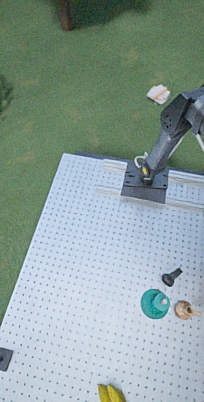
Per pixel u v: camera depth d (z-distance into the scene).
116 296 0.785
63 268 0.824
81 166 1.003
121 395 0.654
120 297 0.783
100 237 0.871
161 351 0.718
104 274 0.815
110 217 0.904
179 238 0.867
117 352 0.718
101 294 0.788
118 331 0.741
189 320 0.753
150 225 0.889
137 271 0.818
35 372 0.698
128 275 0.813
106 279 0.808
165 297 0.669
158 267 0.824
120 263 0.830
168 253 0.844
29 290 0.795
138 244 0.859
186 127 0.565
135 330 0.742
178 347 0.722
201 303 0.774
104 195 0.944
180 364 0.704
